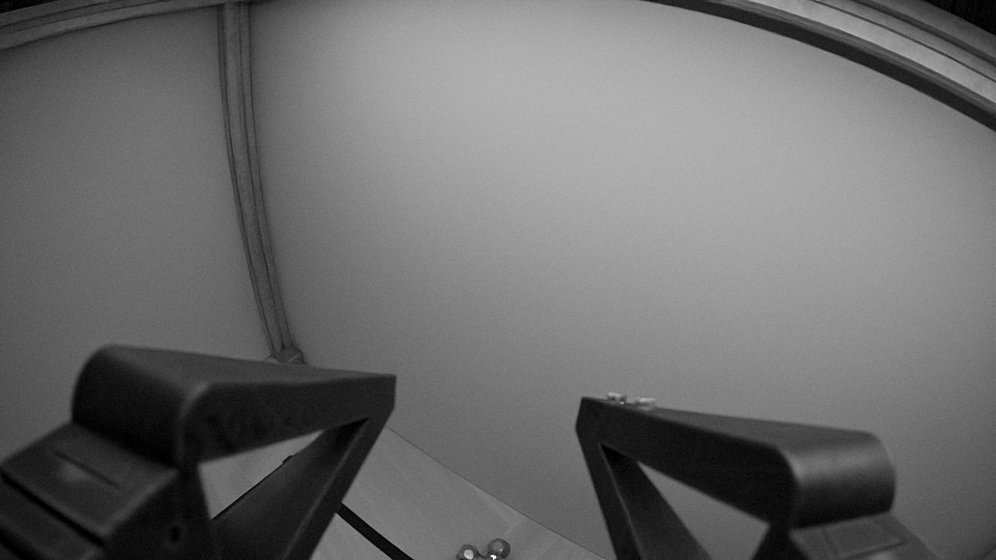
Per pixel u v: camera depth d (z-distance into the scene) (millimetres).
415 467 520
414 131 319
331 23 315
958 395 158
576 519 424
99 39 261
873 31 113
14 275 261
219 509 415
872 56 135
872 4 108
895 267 167
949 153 127
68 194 296
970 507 163
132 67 306
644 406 81
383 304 440
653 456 68
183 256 454
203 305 505
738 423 58
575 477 391
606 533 407
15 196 242
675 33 190
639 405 81
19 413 286
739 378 254
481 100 275
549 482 418
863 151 158
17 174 238
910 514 198
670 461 62
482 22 247
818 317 207
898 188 152
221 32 368
